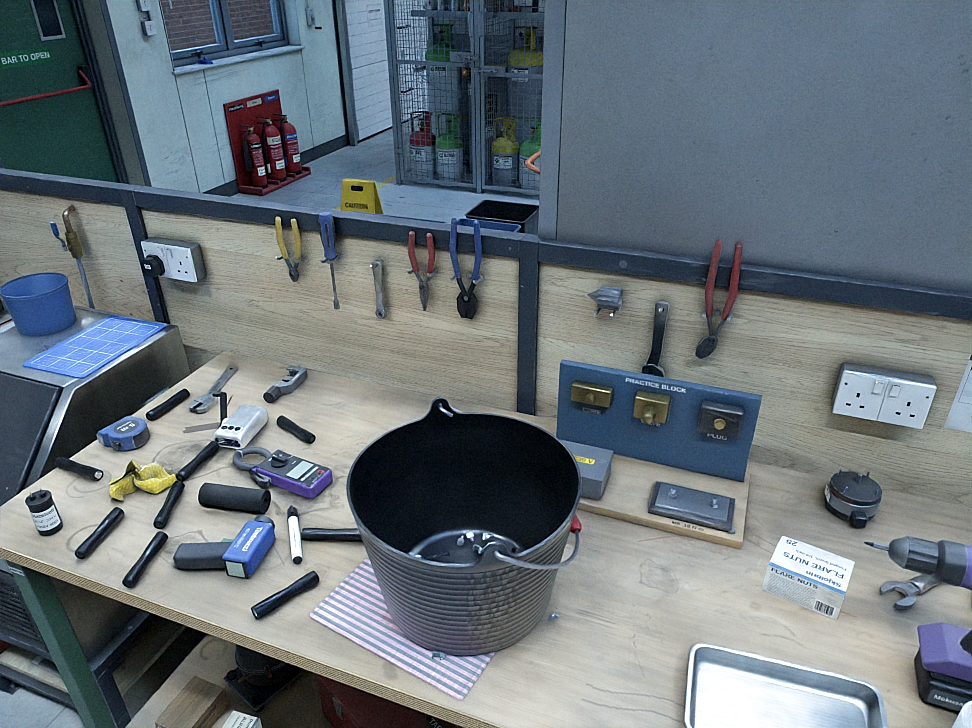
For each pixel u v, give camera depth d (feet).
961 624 3.498
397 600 3.217
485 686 3.228
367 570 3.820
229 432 4.743
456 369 5.348
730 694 3.175
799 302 4.185
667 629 3.488
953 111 3.511
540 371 5.081
